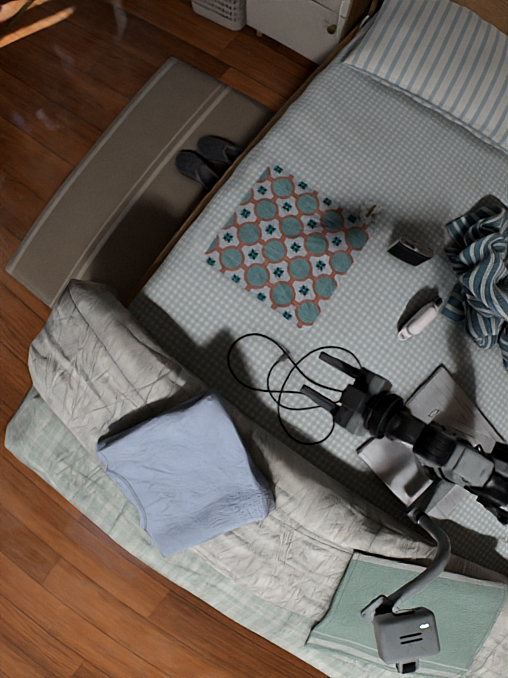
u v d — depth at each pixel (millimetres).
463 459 382
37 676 1422
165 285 963
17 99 1542
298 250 964
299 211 971
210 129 1519
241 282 961
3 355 1489
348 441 946
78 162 1524
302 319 958
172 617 1438
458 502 916
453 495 917
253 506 734
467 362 953
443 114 941
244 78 1538
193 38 1550
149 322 960
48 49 1553
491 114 876
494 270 816
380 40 895
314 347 957
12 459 1469
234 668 1426
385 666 819
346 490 873
